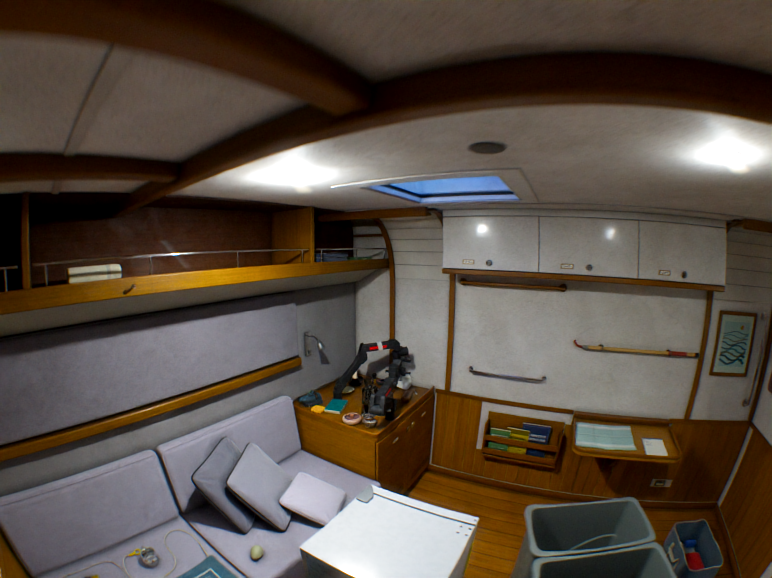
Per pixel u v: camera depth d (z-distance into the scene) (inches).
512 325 84.38
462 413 94.23
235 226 71.20
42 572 22.84
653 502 60.31
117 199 41.27
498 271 74.24
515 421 85.19
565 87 11.51
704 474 51.39
